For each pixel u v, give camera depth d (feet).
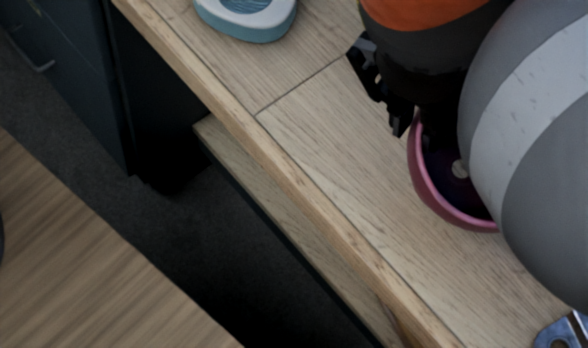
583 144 1.202
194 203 6.515
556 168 1.225
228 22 3.481
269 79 3.494
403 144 3.399
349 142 3.392
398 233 3.241
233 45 3.554
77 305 3.406
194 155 6.376
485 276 3.186
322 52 3.560
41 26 5.636
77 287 3.436
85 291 3.431
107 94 5.296
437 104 2.413
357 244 3.218
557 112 1.234
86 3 4.578
